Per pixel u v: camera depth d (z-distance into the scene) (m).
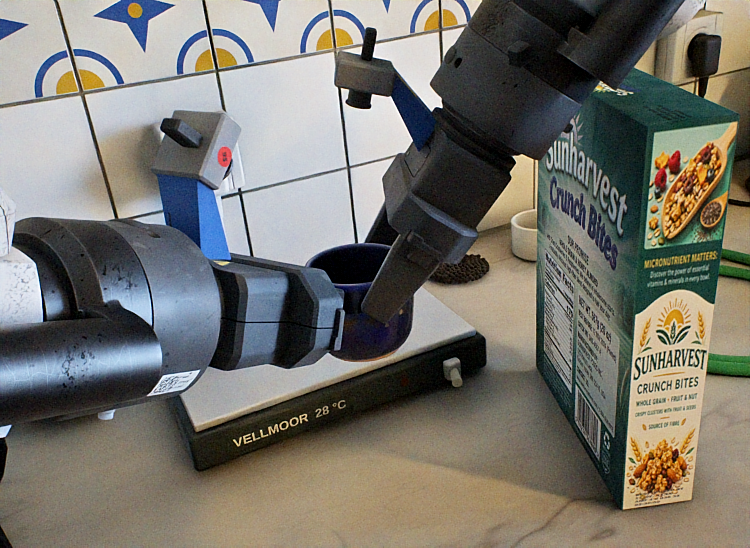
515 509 0.598
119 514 0.637
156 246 0.345
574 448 0.654
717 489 0.599
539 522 0.584
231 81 0.838
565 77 0.441
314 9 0.848
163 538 0.607
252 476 0.660
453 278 0.933
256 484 0.651
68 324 0.277
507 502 0.605
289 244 0.944
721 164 0.466
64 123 0.784
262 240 0.926
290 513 0.616
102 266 0.312
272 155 0.890
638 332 0.514
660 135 0.453
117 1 0.762
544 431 0.677
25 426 0.761
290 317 0.408
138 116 0.811
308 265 0.537
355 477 0.646
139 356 0.290
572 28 0.430
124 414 0.762
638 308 0.506
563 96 0.449
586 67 0.420
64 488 0.673
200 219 0.380
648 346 0.520
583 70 0.443
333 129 0.911
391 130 0.945
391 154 0.957
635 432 0.553
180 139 0.369
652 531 0.568
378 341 0.520
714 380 0.722
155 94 0.810
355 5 0.866
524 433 0.677
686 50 1.052
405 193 0.472
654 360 0.526
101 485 0.671
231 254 0.448
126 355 0.286
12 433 0.753
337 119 0.908
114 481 0.674
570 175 0.588
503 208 1.067
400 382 0.719
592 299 0.577
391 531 0.589
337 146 0.922
